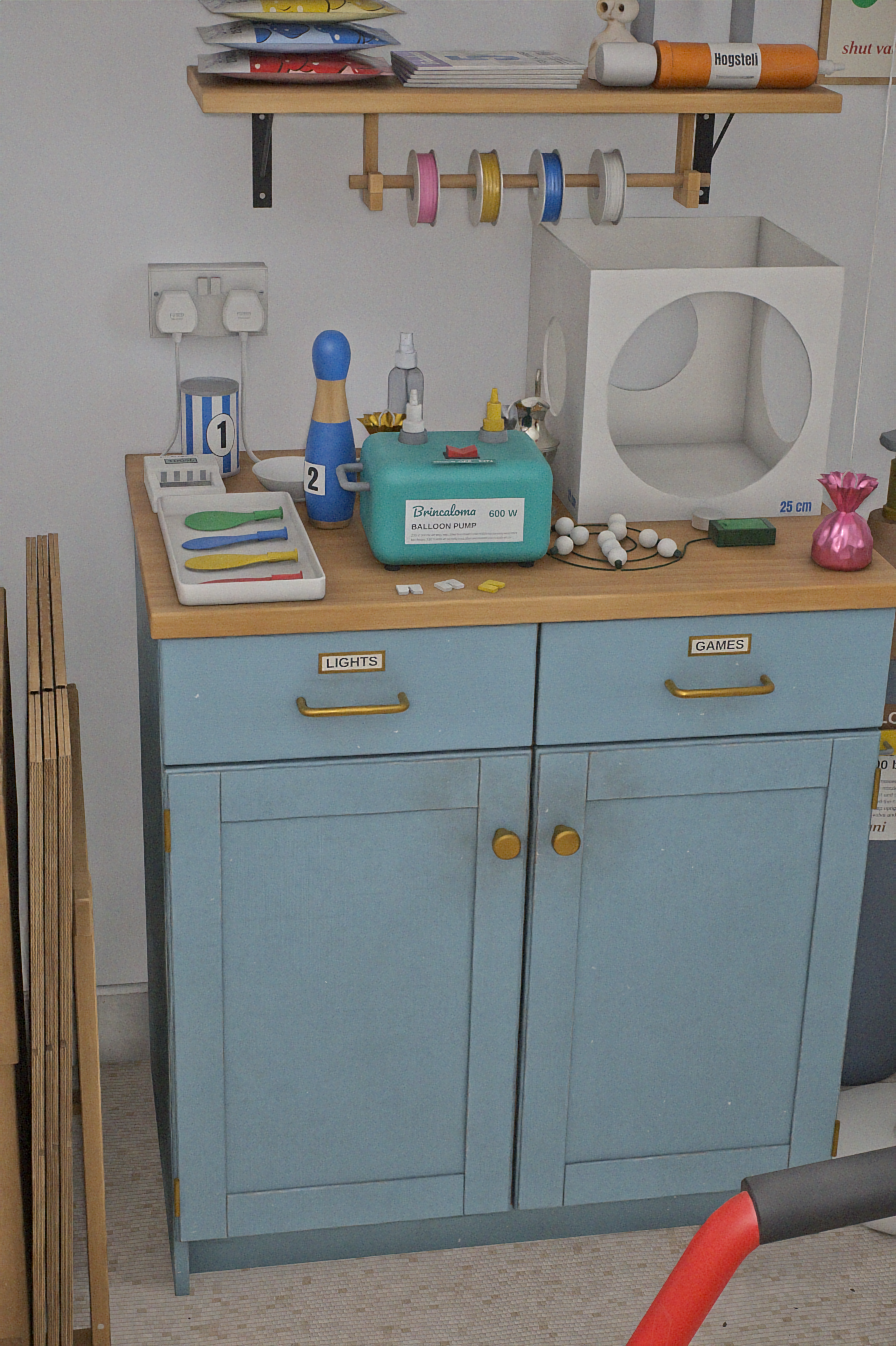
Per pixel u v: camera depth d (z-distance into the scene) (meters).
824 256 2.521
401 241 2.703
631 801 2.432
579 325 2.480
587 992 2.521
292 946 2.424
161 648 2.258
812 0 2.681
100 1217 2.421
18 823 2.915
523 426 2.513
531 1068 2.542
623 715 2.388
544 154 2.557
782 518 2.570
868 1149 2.819
